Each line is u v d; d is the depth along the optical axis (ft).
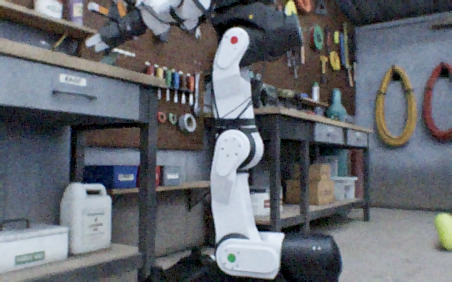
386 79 17.994
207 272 5.211
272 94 9.834
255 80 9.216
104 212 5.667
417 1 17.147
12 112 4.466
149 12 4.881
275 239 4.497
